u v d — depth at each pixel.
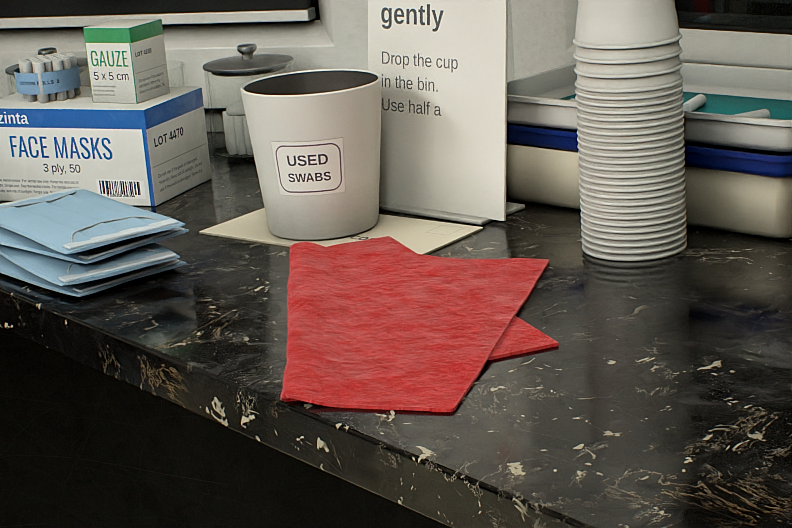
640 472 0.850
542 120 1.345
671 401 0.940
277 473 1.698
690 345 1.028
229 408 1.034
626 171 1.192
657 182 1.194
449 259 1.240
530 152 1.369
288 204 1.313
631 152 1.187
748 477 0.834
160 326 1.144
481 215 1.347
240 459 1.714
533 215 1.355
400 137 1.393
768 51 1.410
